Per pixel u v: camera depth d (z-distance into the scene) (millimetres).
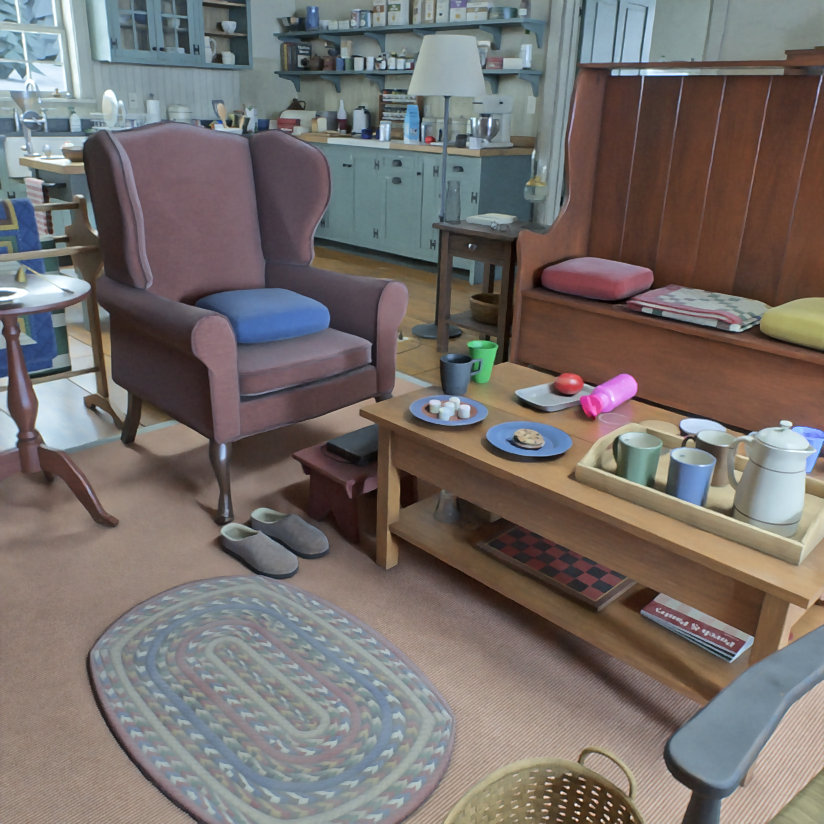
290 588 2007
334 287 2670
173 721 1569
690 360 2972
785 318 2733
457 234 3725
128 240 2296
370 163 5972
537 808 1322
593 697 1682
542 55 5349
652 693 1699
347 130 6898
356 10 6290
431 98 6153
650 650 1617
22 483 2521
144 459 2713
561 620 1703
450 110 6043
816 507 1532
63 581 2024
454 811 1190
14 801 1393
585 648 1833
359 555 2180
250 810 1378
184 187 2631
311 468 2303
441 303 3901
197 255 2701
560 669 1762
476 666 1764
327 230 6519
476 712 1630
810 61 2699
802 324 2690
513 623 1914
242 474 2627
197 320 2066
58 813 1373
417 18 5897
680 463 1485
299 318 2460
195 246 2690
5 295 2017
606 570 1866
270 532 2227
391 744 1529
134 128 2550
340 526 2266
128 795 1412
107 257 2469
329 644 1805
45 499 2427
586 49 5356
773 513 1394
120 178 2192
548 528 1676
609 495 1568
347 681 1692
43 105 5793
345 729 1562
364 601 1980
